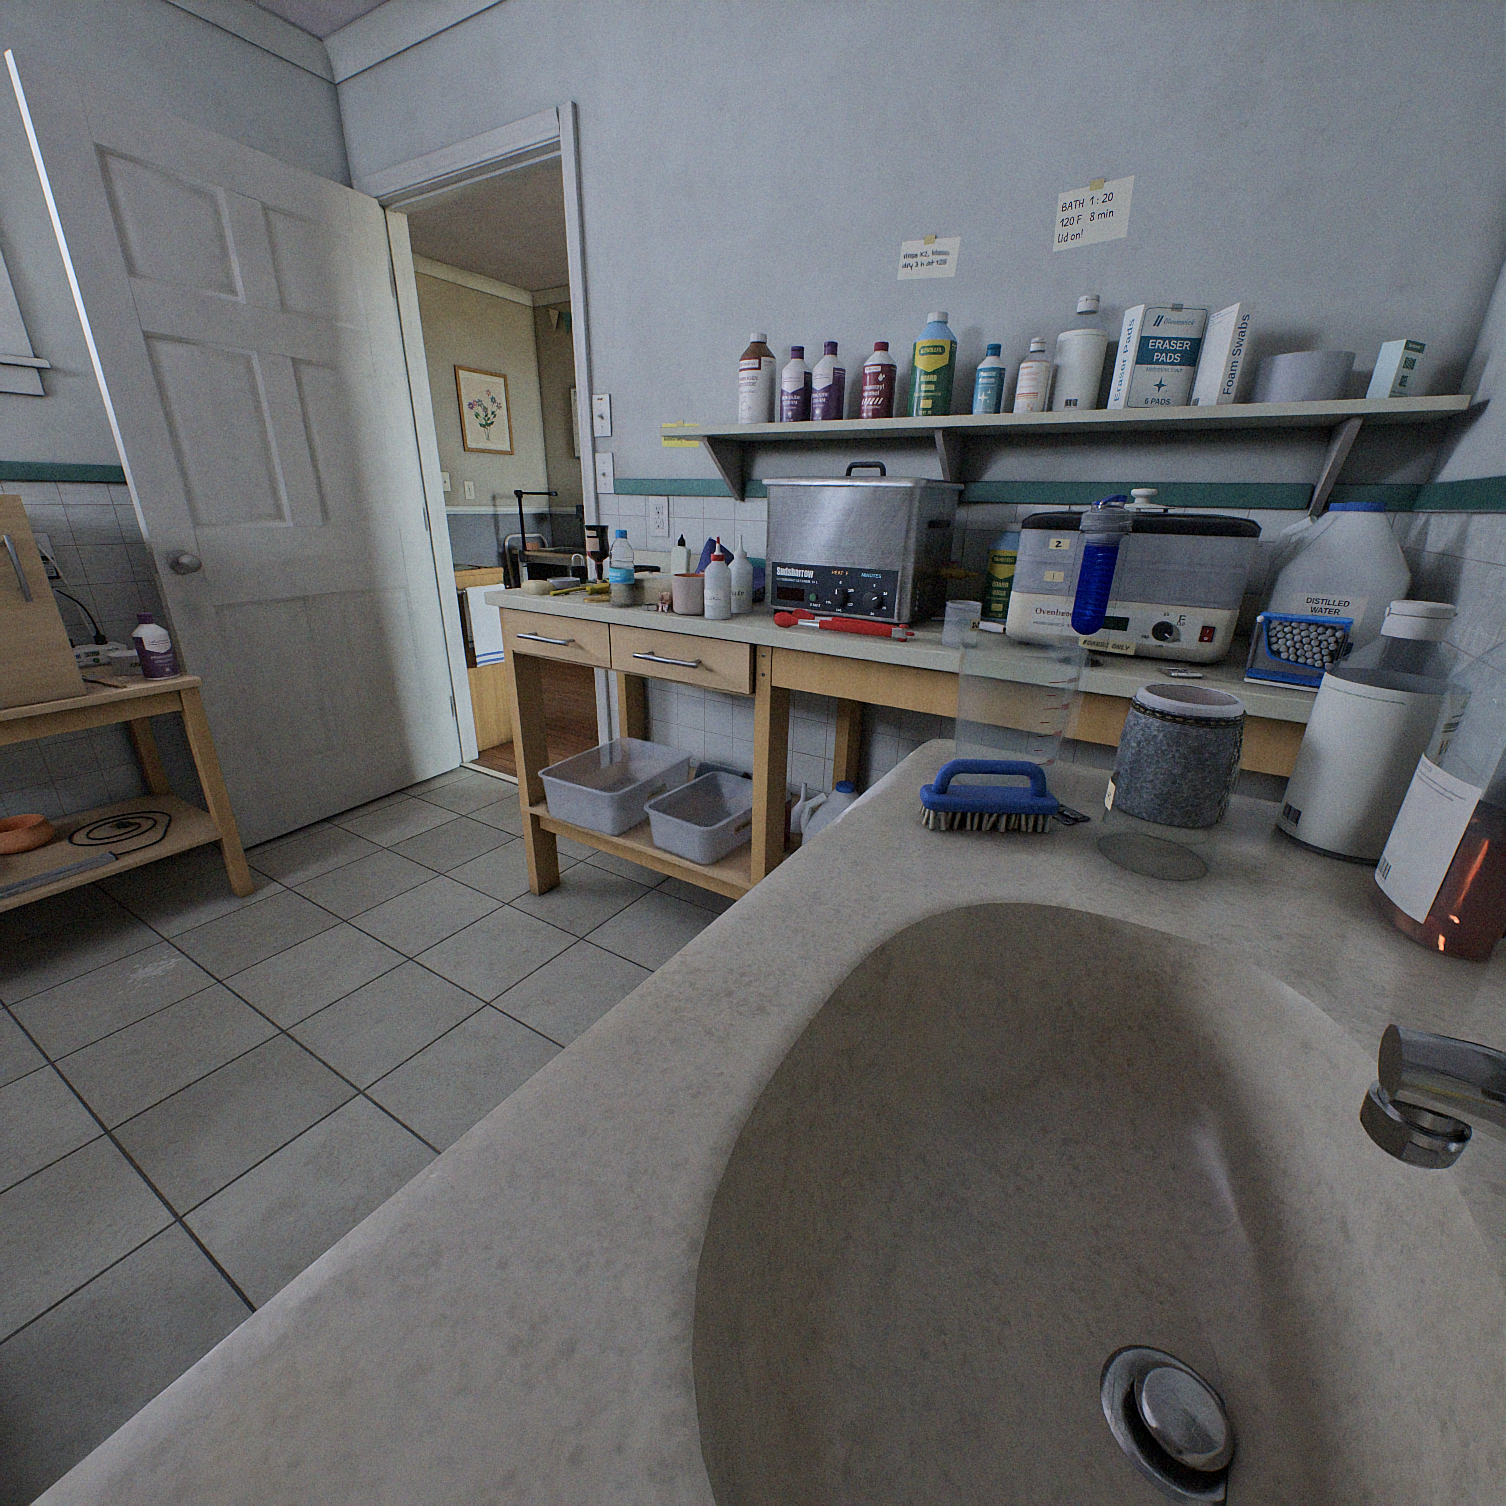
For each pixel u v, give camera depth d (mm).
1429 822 457
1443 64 1030
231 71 1976
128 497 1975
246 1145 1245
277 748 2276
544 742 1929
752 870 1552
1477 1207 289
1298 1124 399
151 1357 939
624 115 1724
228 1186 1171
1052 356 1398
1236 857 572
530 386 4864
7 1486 815
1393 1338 298
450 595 2807
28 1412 881
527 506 5043
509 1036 1509
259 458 2075
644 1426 213
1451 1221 293
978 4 1295
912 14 1353
